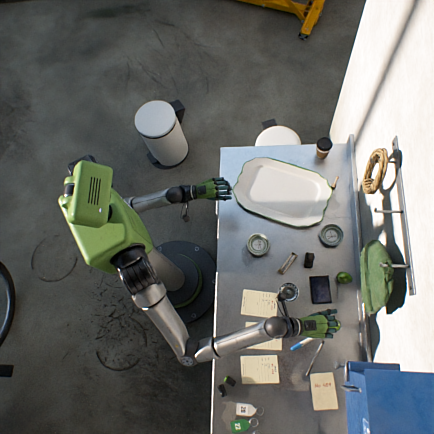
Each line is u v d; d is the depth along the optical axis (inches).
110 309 99.58
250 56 117.99
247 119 111.43
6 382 97.30
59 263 105.30
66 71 125.50
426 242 35.70
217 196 60.42
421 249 36.89
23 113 122.54
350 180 65.18
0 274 98.08
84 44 128.02
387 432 30.72
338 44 115.22
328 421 55.83
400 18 42.22
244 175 68.61
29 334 100.32
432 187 34.31
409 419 30.49
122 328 97.68
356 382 40.15
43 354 98.26
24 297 103.61
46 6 135.60
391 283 40.71
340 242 62.54
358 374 39.21
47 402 94.53
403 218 41.17
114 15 130.22
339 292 61.08
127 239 48.70
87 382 94.75
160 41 124.28
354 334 58.93
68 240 107.05
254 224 66.30
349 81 68.83
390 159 46.05
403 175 41.65
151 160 108.57
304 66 114.41
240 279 63.73
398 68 42.99
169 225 104.55
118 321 98.36
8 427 93.91
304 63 114.73
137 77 121.08
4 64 129.87
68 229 108.08
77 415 92.71
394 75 44.36
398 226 43.38
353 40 114.97
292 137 88.90
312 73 113.32
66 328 99.54
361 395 37.99
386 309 48.06
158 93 118.20
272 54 117.18
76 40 129.00
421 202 36.80
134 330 97.14
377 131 51.43
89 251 48.69
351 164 64.30
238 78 116.12
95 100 120.46
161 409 90.70
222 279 64.11
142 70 121.66
